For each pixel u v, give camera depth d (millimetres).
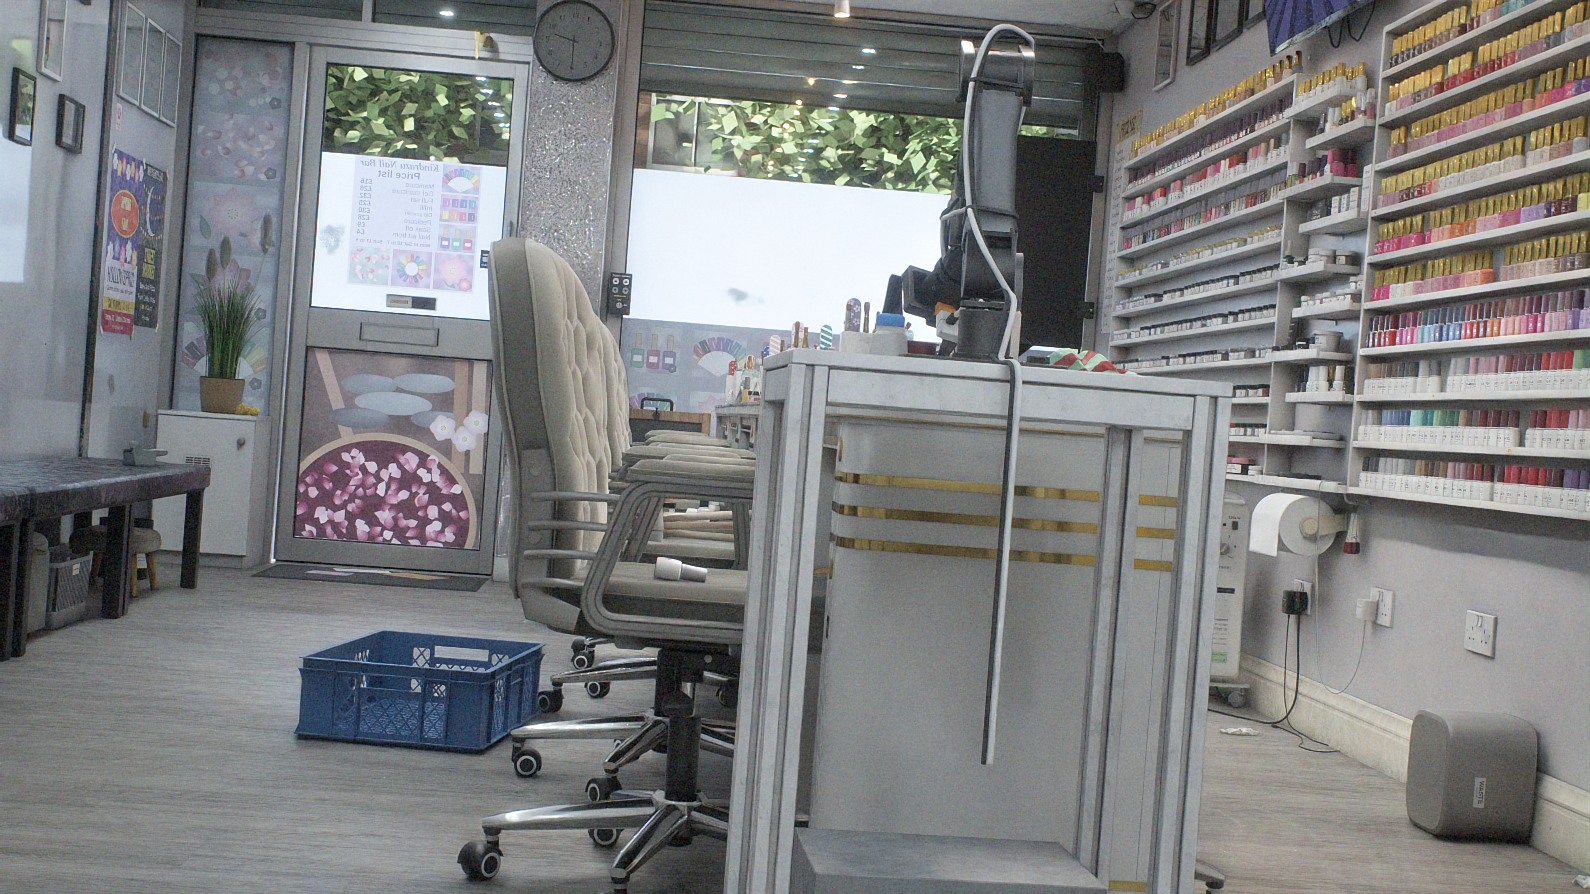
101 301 7343
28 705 4396
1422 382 4727
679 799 3121
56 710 4359
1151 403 2154
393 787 3790
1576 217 3956
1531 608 4197
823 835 2403
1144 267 7508
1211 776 4648
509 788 3866
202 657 5359
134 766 3804
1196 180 6882
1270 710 5792
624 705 5067
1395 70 5011
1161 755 2188
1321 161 5497
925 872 2242
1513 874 3768
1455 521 4622
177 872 3016
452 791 3794
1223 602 5897
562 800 3788
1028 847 2423
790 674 2124
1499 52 4428
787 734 2124
